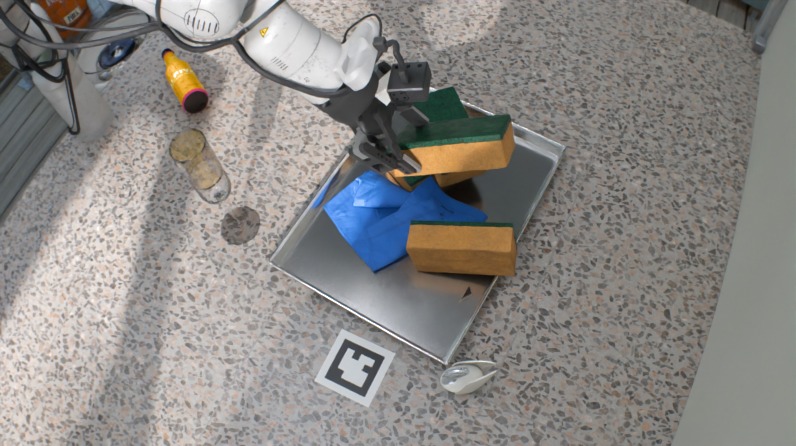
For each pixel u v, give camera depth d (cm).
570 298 84.2
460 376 75.1
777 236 65.7
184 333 84.9
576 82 102.4
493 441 75.6
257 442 77.0
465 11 112.0
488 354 81.3
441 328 83.3
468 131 70.3
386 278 87.2
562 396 77.8
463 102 98.3
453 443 75.9
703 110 98.6
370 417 78.1
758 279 67.3
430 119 88.1
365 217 91.8
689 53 105.2
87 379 81.8
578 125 98.0
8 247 93.9
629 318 82.1
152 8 49.4
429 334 83.0
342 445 76.5
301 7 115.5
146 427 78.2
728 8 216.2
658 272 85.0
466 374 73.9
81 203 97.0
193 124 103.0
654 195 91.1
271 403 79.6
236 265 89.6
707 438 61.0
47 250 93.0
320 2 115.8
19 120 210.5
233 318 85.7
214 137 101.3
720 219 88.4
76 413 79.2
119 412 79.3
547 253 87.6
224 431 77.8
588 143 96.2
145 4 49.1
